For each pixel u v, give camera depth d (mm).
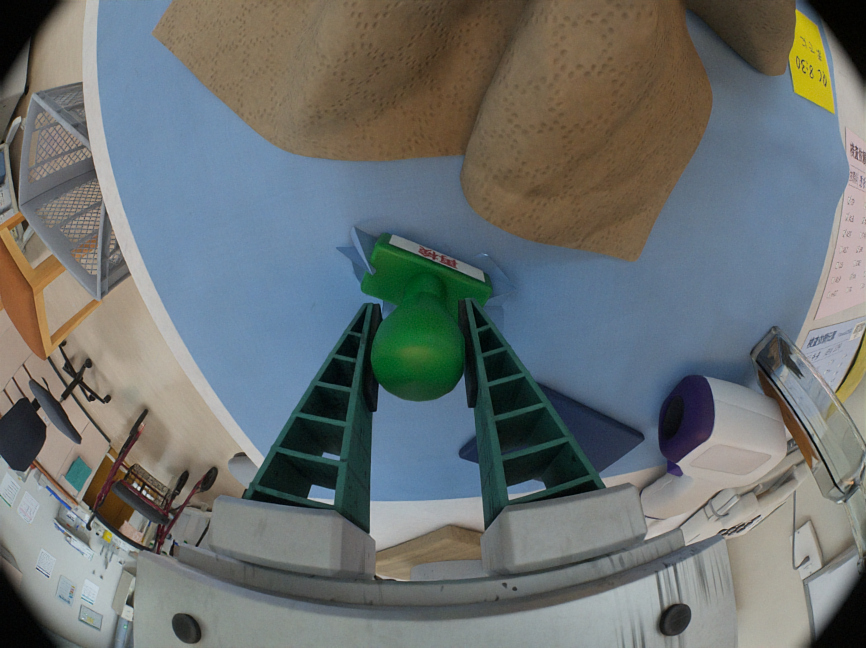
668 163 83
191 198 104
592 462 184
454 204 108
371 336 90
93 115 72
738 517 217
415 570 303
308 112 75
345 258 119
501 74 63
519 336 138
